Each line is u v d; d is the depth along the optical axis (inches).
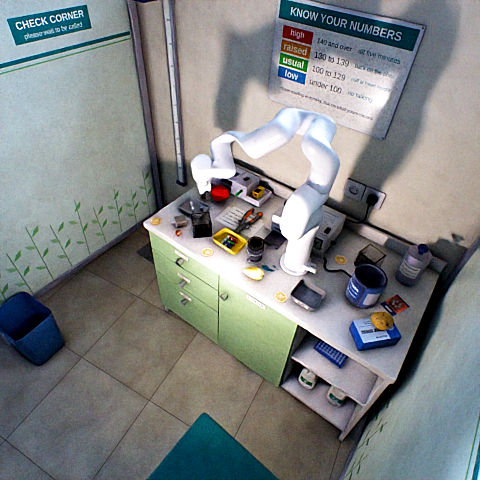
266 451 64.35
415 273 53.13
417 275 53.49
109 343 77.56
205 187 53.94
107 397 69.54
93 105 68.39
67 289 86.98
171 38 65.08
